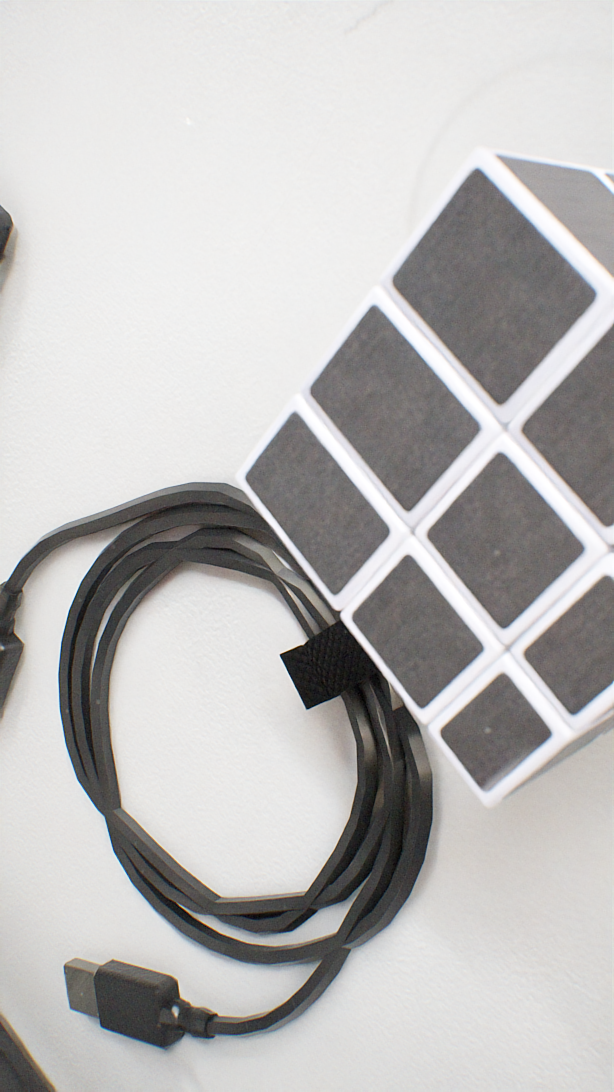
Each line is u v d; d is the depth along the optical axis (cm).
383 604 15.7
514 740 14.8
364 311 15.2
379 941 24.2
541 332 13.7
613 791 20.5
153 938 28.6
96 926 29.8
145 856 27.6
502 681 14.8
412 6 20.6
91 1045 30.7
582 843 21.0
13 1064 30.4
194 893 26.8
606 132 18.8
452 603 15.0
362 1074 25.1
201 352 24.8
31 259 27.5
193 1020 27.1
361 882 24.0
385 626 15.7
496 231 13.9
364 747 23.2
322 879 24.4
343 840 23.9
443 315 14.5
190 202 24.3
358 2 21.2
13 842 31.4
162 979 27.9
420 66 20.7
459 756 15.3
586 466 13.6
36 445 28.4
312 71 22.0
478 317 14.2
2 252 27.6
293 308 23.1
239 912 26.0
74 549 28.2
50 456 28.2
